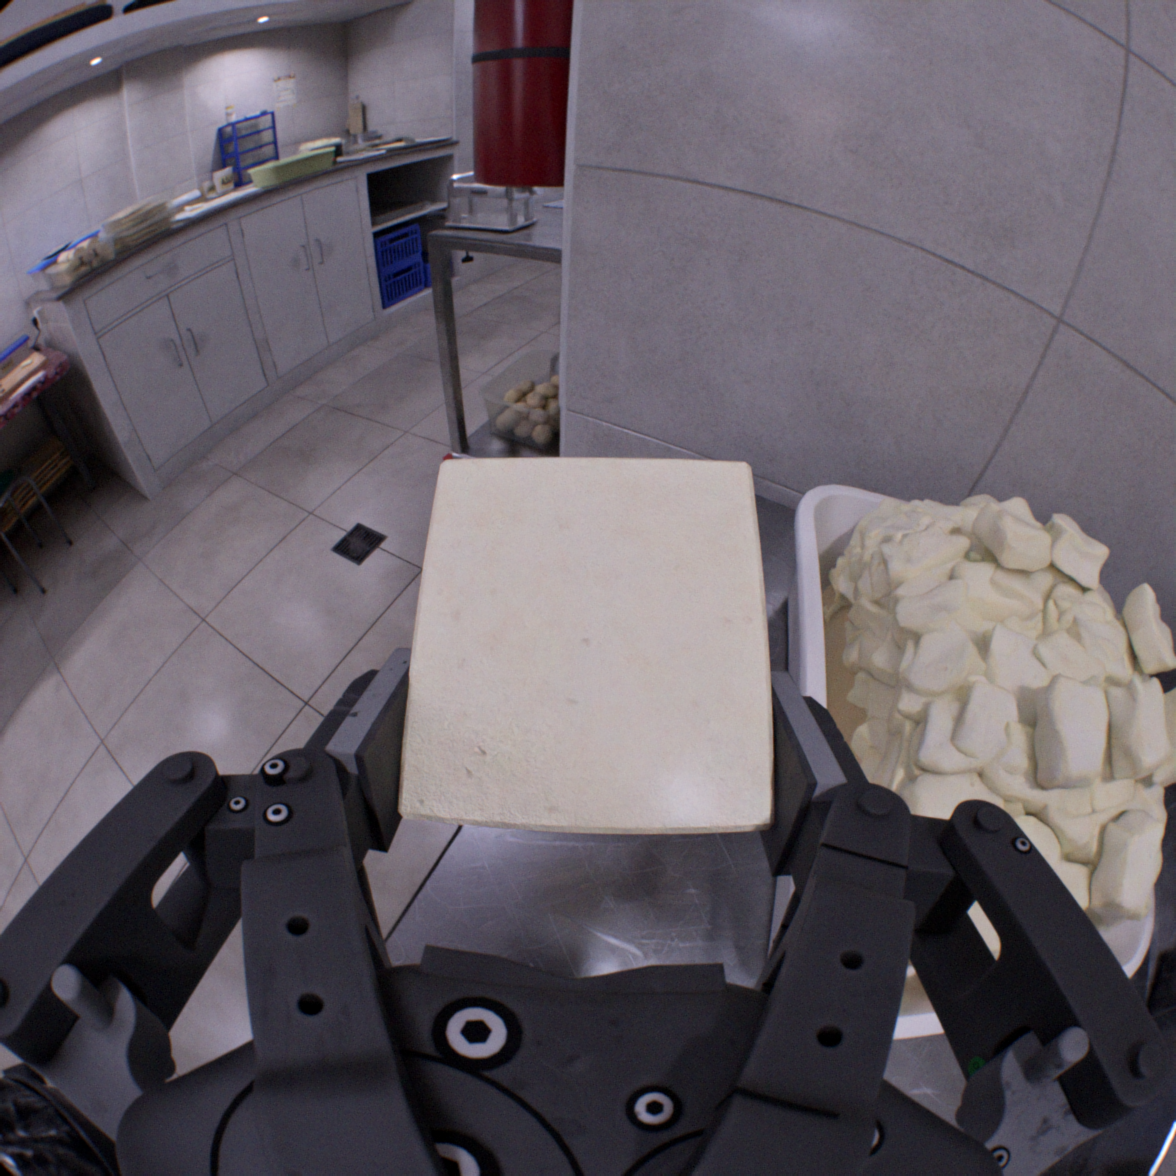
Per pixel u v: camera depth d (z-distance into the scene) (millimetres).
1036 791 172
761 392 487
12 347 1123
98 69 673
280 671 1301
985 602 238
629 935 281
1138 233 188
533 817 85
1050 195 222
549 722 90
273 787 62
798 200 341
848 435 472
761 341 450
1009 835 57
